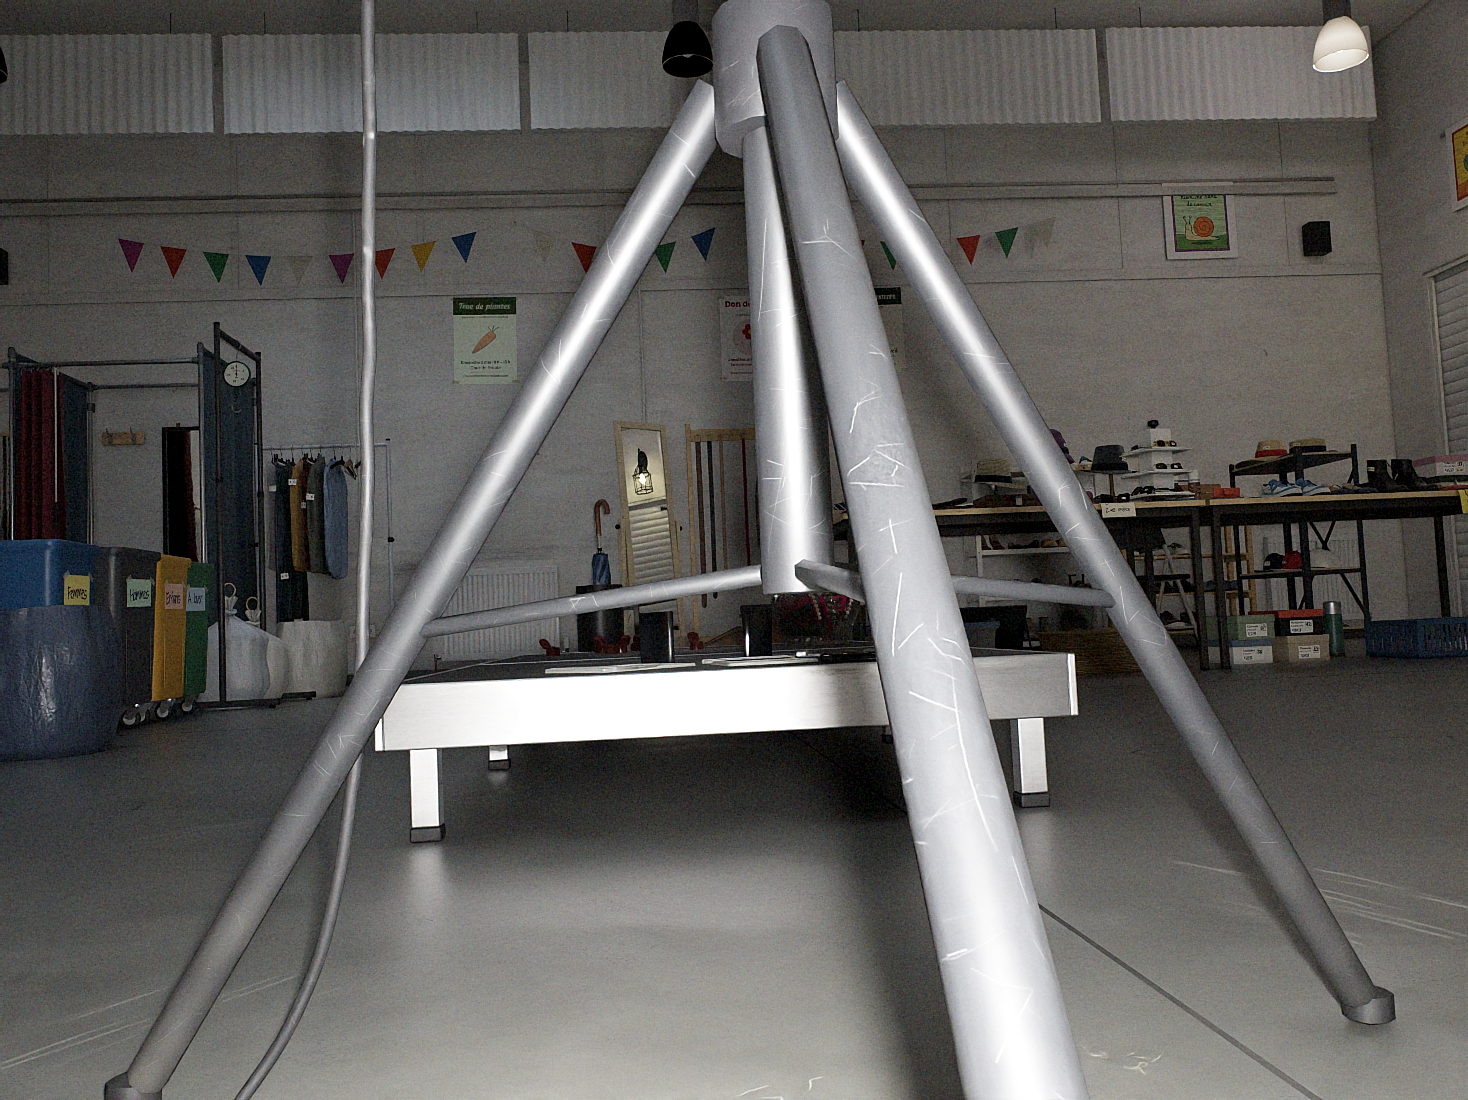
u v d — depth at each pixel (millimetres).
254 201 8186
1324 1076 734
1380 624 5700
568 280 8307
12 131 7384
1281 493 5456
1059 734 2824
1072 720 3166
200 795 2387
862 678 1745
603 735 1712
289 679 6279
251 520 7905
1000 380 651
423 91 7593
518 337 8255
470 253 8270
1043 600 670
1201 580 5334
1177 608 8465
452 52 7607
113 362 7024
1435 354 8194
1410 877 1240
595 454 8239
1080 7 7969
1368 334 8709
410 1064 825
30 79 7405
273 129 7504
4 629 3369
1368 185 8787
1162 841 1488
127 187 8130
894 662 317
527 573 8053
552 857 1562
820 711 1737
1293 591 7720
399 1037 882
